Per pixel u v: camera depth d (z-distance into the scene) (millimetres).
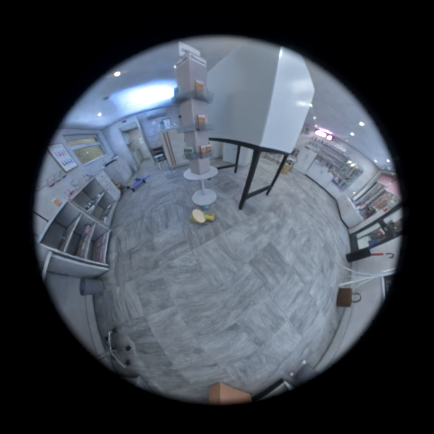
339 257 564
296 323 290
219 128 590
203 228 941
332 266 529
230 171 1802
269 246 815
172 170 1942
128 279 525
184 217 1025
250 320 411
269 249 795
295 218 1044
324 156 1418
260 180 1625
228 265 719
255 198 1255
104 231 705
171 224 962
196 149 586
